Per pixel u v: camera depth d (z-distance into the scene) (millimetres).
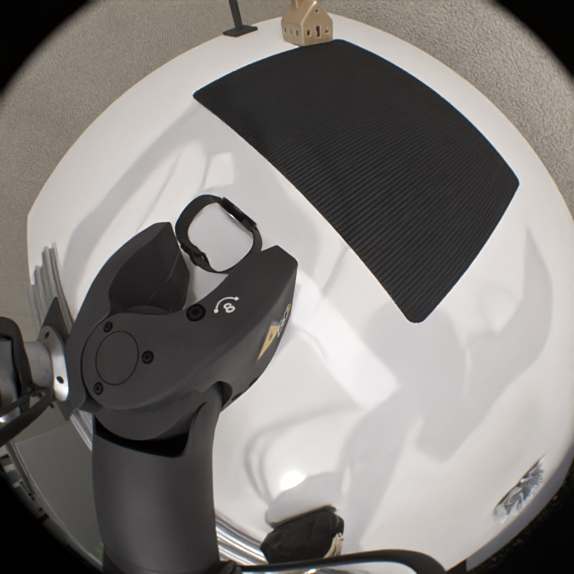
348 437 171
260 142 203
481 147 195
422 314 177
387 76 214
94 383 57
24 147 276
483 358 171
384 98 207
